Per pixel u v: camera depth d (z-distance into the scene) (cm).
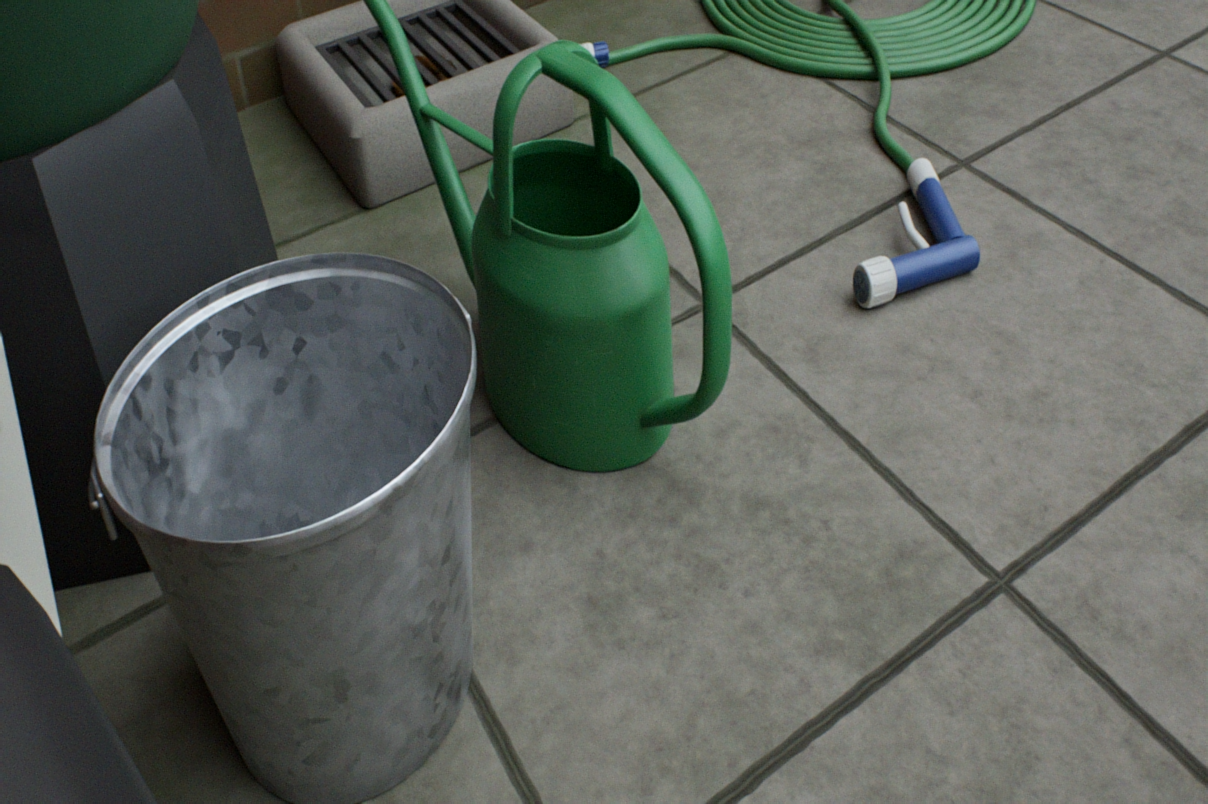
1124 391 111.7
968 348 118.1
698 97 164.3
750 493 104.7
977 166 144.6
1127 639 90.4
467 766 85.7
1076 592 94.1
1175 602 92.7
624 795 83.1
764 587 96.4
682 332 123.4
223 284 86.8
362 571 71.4
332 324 90.8
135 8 89.0
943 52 165.4
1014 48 168.3
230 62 166.3
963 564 97.0
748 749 85.2
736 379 116.9
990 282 126.3
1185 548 96.8
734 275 130.7
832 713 87.0
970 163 145.2
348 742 79.7
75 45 85.0
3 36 81.2
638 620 94.7
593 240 98.6
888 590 95.4
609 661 91.8
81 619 99.1
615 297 99.4
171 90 94.6
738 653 91.6
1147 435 107.0
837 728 86.1
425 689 82.1
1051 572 95.8
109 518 72.3
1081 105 154.2
